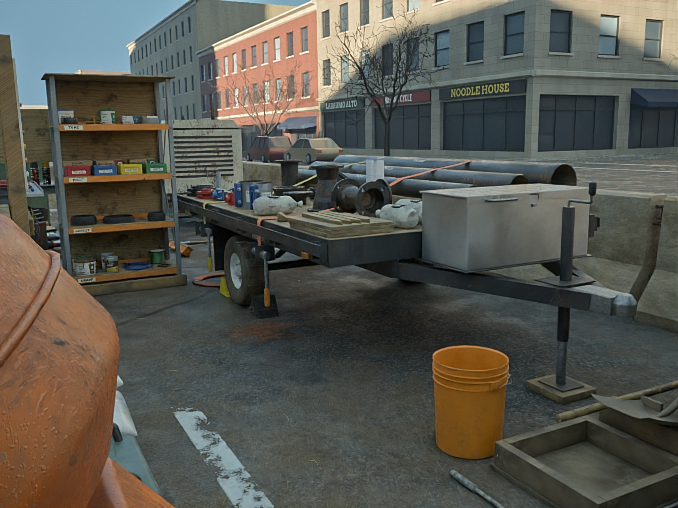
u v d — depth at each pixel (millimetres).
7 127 3043
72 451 633
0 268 648
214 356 3749
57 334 670
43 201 8896
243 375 3442
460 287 3219
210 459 2548
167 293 5293
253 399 3125
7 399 592
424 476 2396
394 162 5454
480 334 4080
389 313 4594
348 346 3889
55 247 5814
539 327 4207
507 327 4218
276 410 2995
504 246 3157
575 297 2895
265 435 2746
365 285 5464
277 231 3698
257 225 3923
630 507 2087
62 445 621
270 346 3912
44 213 4393
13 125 3054
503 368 2482
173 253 7132
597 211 4765
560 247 3334
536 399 3072
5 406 589
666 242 4275
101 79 5291
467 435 2494
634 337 3972
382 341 3973
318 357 3704
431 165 4983
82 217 5235
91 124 5063
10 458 582
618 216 4605
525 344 3873
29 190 3417
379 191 3889
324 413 2954
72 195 5490
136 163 5493
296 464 2499
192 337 4113
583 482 2304
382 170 4460
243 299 4740
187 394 3199
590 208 4821
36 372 626
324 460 2526
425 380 3331
